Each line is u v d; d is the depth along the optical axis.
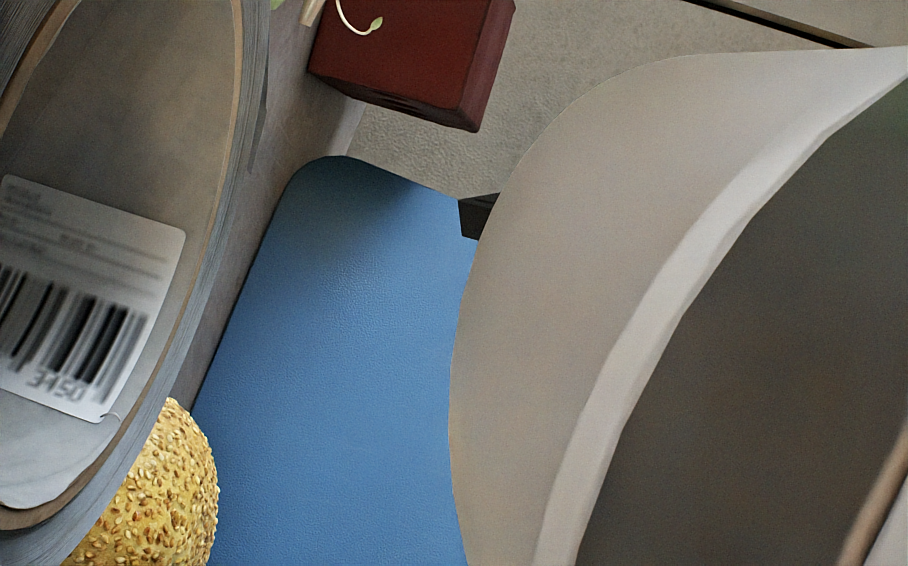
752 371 0.057
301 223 0.426
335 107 0.468
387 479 0.405
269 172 0.408
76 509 0.187
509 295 0.104
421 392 0.417
